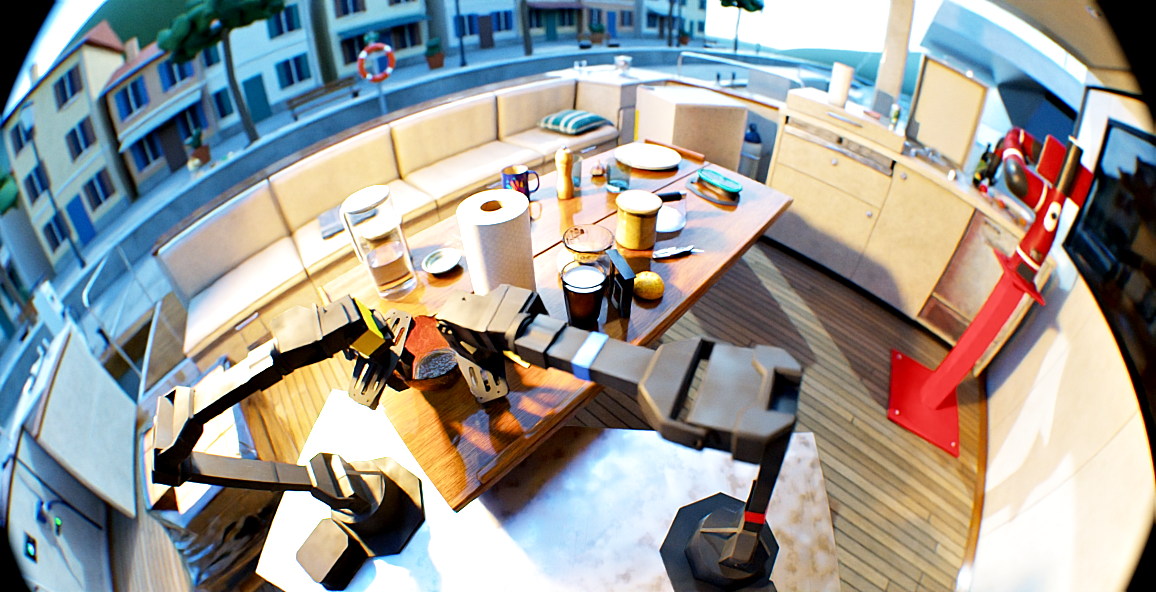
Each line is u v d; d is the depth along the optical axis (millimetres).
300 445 1256
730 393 276
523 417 590
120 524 697
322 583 434
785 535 536
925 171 1195
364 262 789
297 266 1392
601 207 1064
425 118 1868
